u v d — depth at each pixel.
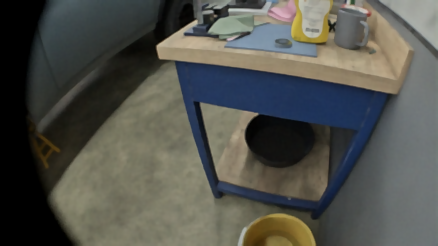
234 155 1.142
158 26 2.045
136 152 1.287
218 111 1.667
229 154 1.146
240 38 0.529
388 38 0.478
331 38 0.569
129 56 2.505
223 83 0.575
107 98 1.758
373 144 0.539
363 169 0.572
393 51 0.441
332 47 0.516
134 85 1.941
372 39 0.600
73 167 1.073
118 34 1.360
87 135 1.347
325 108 0.542
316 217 0.969
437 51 0.262
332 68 0.437
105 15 1.148
